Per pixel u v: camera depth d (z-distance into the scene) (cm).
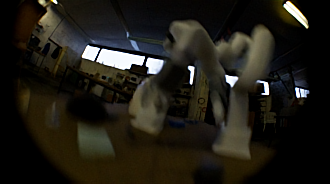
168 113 205.1
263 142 85.2
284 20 90.9
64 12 287.7
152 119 35.1
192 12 218.1
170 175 8.6
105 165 7.5
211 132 38.0
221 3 163.4
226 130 19.8
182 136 31.3
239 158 10.5
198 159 13.9
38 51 141.0
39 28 197.6
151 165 11.0
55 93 142.5
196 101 289.9
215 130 41.7
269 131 132.6
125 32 380.5
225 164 9.9
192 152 17.7
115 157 10.6
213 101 20.1
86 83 458.1
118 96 375.2
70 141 8.4
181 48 20.3
